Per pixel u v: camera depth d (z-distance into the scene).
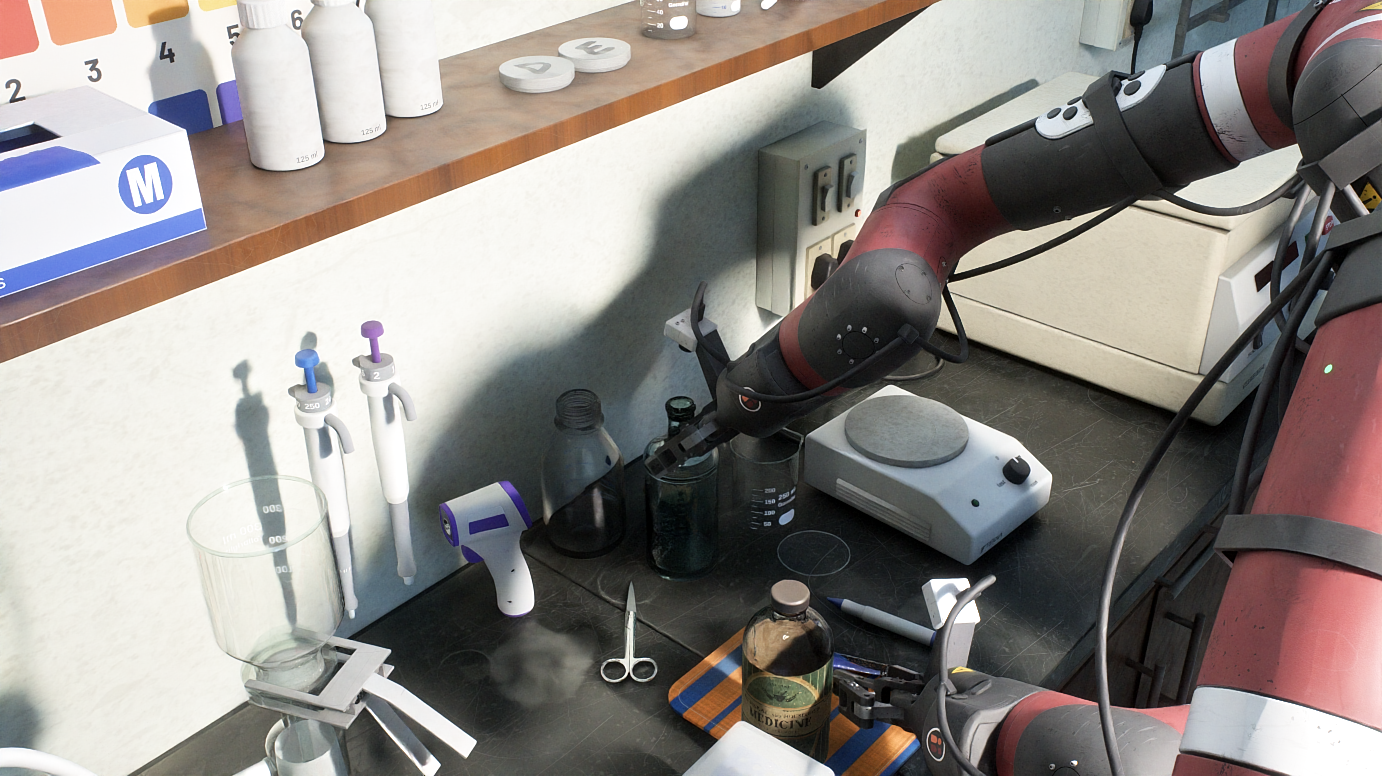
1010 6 1.879
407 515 1.178
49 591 1.039
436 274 1.231
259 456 1.147
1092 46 2.122
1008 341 1.718
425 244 1.209
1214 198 1.503
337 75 0.951
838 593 1.347
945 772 0.956
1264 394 0.679
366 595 1.301
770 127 1.546
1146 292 1.562
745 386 1.141
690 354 1.575
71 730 1.097
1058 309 1.650
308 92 0.920
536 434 1.412
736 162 1.519
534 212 1.300
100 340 1.001
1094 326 1.626
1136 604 1.547
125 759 1.148
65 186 0.777
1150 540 1.417
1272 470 0.653
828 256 1.590
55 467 1.008
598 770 1.150
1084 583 1.358
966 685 1.008
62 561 1.038
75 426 1.009
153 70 0.959
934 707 0.975
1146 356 1.595
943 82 1.809
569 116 1.025
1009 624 1.306
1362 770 0.568
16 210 0.761
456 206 1.222
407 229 1.187
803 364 1.121
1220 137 0.992
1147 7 2.016
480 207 1.245
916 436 1.438
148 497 1.077
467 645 1.286
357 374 1.199
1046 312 1.663
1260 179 1.549
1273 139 0.982
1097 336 1.629
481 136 0.990
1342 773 0.568
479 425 1.341
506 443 1.381
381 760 1.162
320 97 0.963
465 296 1.268
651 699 1.222
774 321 1.689
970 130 1.695
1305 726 0.578
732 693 1.221
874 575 1.371
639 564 1.389
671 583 1.362
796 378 1.136
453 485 1.342
